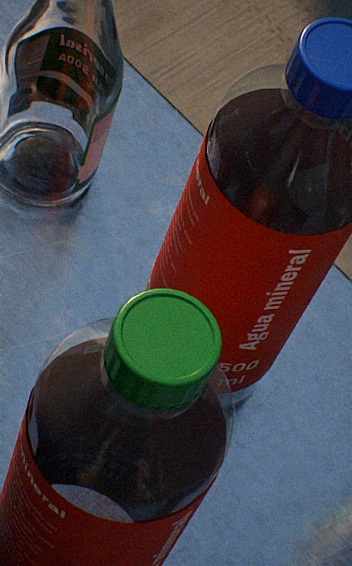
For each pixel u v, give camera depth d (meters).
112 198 0.686
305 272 0.535
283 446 0.639
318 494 0.631
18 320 0.642
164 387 0.397
